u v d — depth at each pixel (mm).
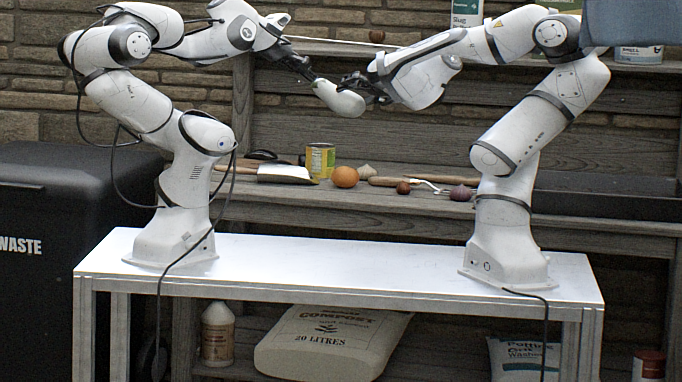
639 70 3514
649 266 3754
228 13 3200
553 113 2851
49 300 3660
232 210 3515
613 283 3787
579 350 2815
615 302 3809
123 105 2899
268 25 3260
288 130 3972
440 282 2912
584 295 2834
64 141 4212
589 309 2792
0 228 3656
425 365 3669
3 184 3569
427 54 3011
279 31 3277
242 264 3028
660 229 3179
